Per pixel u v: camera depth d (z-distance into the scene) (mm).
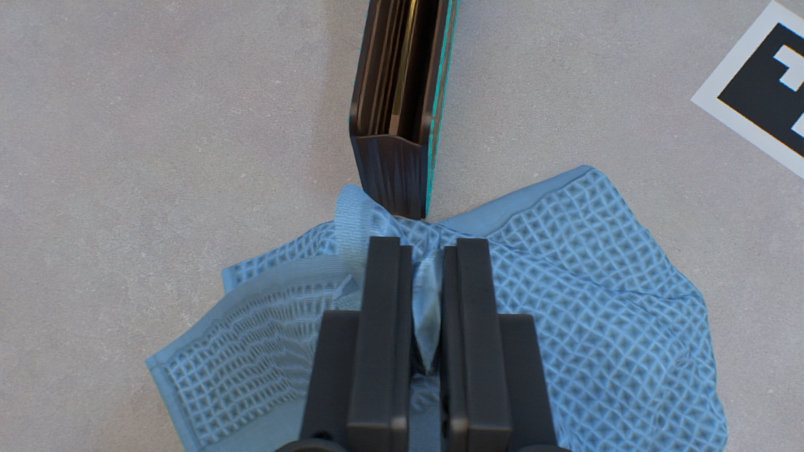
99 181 340
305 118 347
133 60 358
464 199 334
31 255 331
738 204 330
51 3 368
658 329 285
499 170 338
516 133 343
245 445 300
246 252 329
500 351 88
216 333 290
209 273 327
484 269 102
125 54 359
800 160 336
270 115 348
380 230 124
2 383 315
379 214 127
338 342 100
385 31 268
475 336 90
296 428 286
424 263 112
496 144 341
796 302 317
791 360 310
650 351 278
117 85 354
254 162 341
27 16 366
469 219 322
